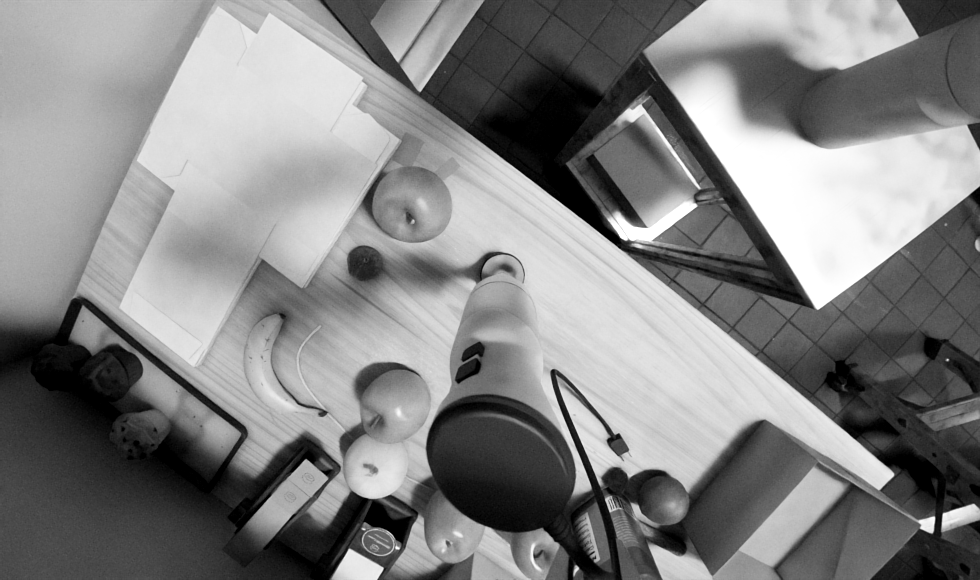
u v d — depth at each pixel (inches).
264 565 22.36
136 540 18.98
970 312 51.46
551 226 18.78
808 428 19.80
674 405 20.04
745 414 19.89
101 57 16.30
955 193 17.04
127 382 20.06
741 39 16.60
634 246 45.06
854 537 18.69
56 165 17.50
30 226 18.06
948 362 49.51
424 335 20.23
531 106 50.81
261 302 20.52
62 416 21.31
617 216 46.94
